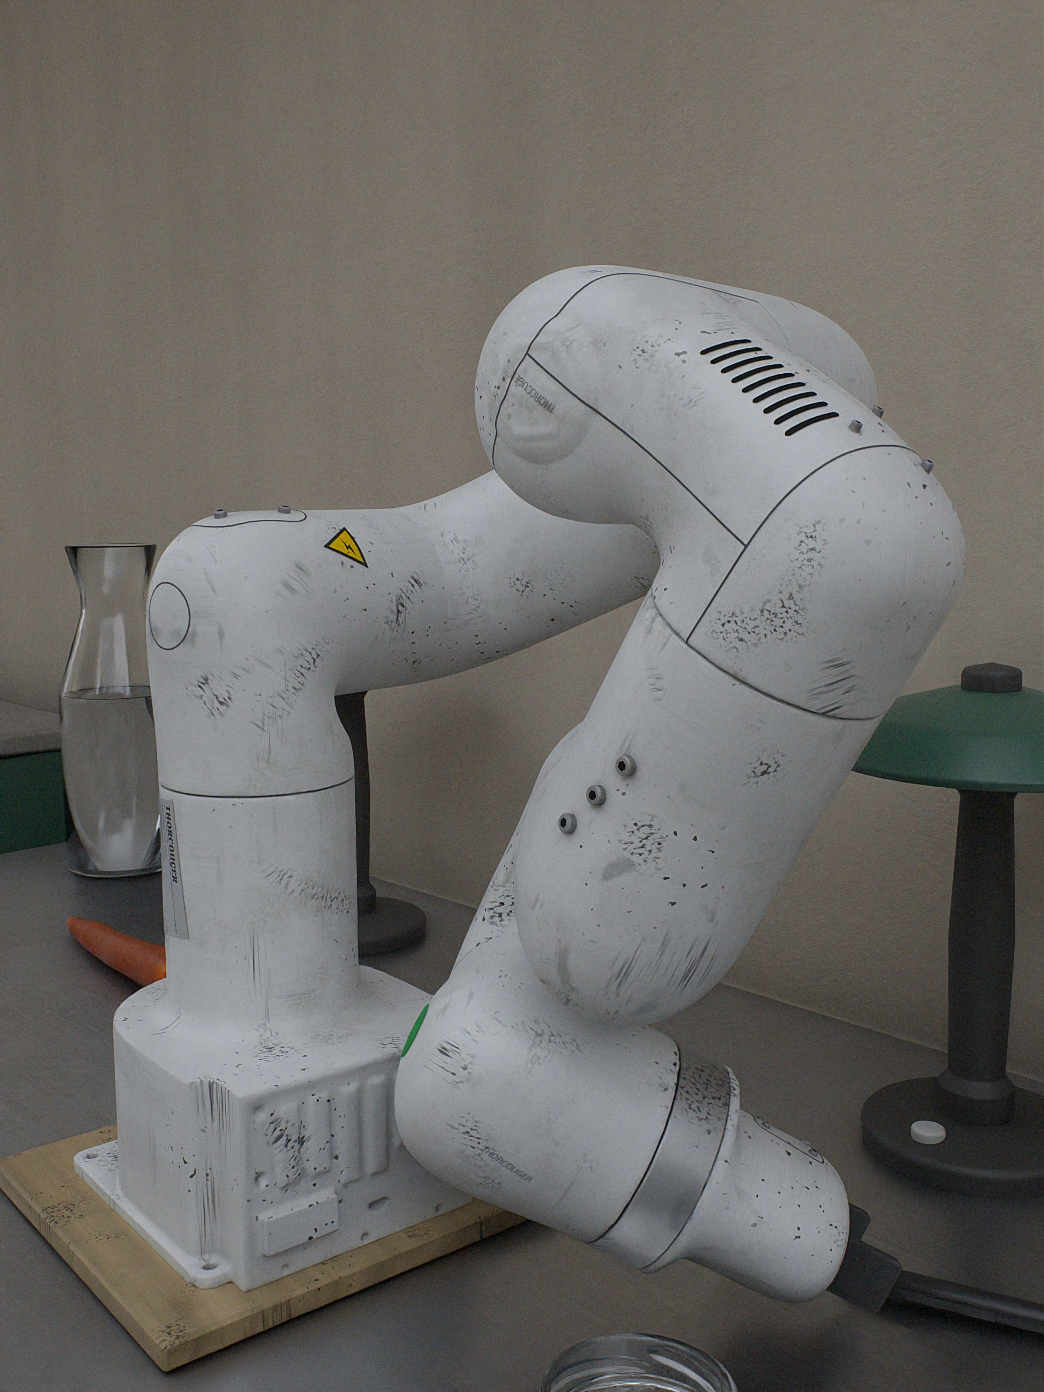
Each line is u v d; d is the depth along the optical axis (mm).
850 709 388
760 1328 511
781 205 785
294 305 1119
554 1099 464
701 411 386
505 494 602
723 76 805
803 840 423
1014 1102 644
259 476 1178
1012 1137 626
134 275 1290
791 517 368
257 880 549
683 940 419
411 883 1085
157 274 1261
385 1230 552
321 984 567
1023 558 704
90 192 1331
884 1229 579
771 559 371
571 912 424
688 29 819
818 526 366
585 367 403
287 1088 517
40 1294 536
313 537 561
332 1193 532
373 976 631
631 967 423
